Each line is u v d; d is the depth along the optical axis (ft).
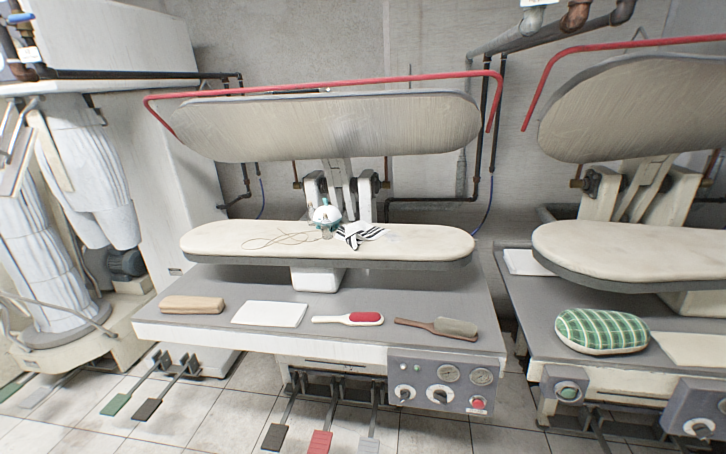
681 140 3.393
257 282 4.367
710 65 2.703
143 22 4.309
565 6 4.715
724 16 4.433
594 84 2.968
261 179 6.850
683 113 3.118
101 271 6.816
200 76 4.710
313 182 4.977
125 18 4.051
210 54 5.982
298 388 5.257
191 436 5.190
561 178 5.693
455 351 3.102
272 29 5.603
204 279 4.529
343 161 4.673
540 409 4.841
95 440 5.237
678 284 2.909
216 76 5.066
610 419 4.988
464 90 5.198
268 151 4.331
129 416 5.590
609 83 2.943
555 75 5.086
